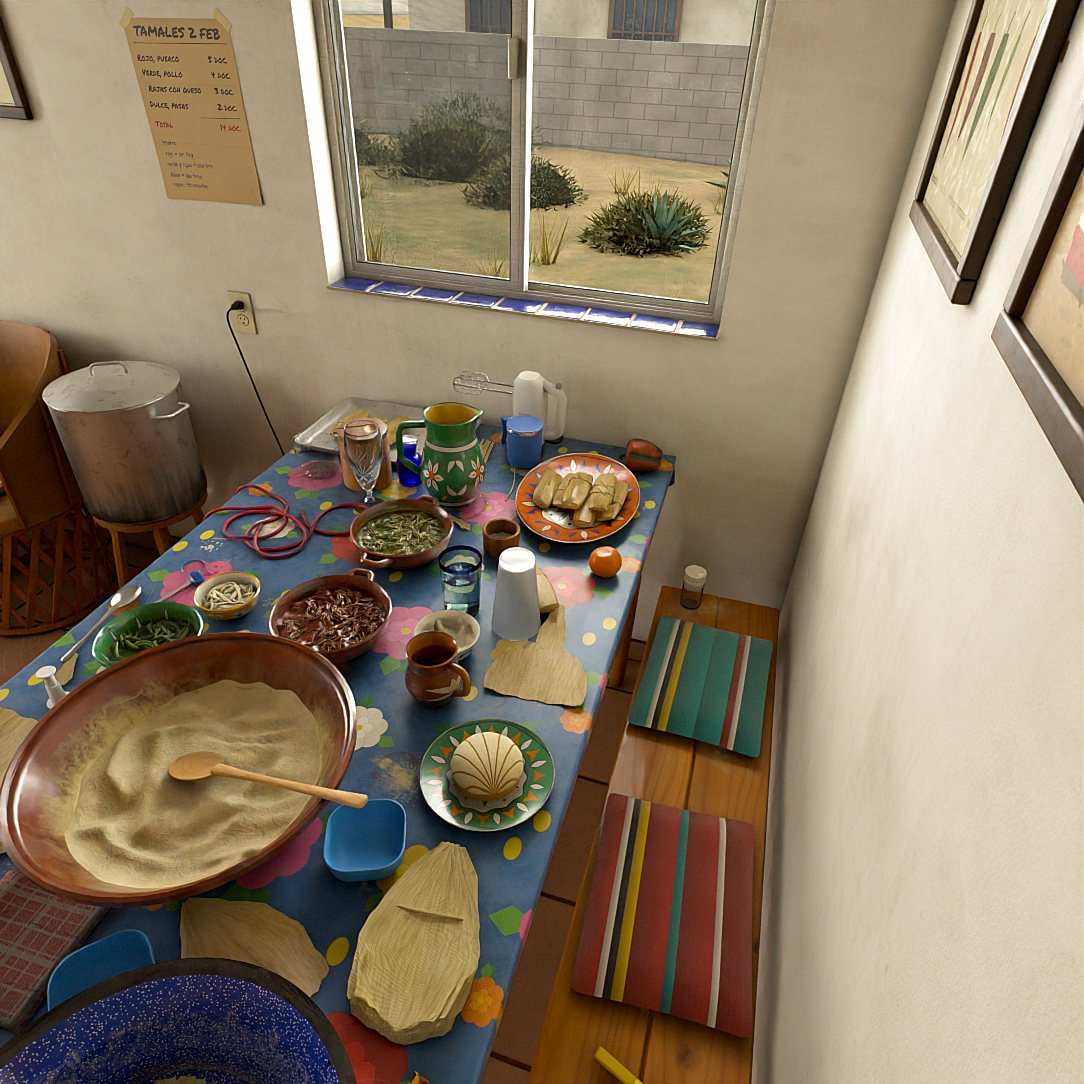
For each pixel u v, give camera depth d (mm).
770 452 1830
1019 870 467
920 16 1302
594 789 1945
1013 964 451
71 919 871
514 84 1626
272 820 925
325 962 836
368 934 841
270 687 1088
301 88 1669
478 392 1972
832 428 1752
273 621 1225
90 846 885
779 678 1811
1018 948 449
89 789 951
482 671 1229
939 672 686
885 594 943
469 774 1000
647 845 1274
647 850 1266
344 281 1945
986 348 738
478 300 1856
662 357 1775
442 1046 784
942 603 716
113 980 726
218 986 738
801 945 1017
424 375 1990
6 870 924
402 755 1086
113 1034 723
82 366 2325
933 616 735
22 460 2034
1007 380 662
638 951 1129
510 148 1702
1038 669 495
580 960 1133
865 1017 699
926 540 811
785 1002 1044
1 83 1862
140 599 1346
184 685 1076
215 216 1906
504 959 858
